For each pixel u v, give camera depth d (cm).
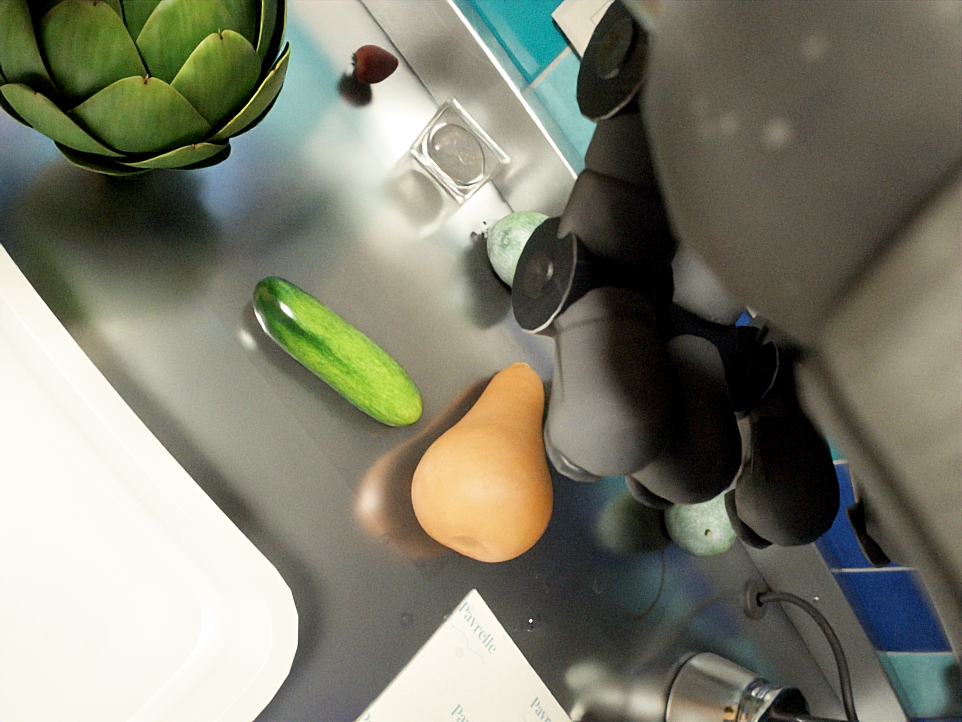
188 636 19.9
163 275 23.6
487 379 32.2
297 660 22.0
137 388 21.7
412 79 36.2
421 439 28.6
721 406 6.3
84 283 21.6
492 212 36.7
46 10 12.9
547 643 29.2
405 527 26.6
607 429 5.1
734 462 6.1
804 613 41.2
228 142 19.9
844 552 38.0
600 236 5.6
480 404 28.1
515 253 31.3
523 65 33.3
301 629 22.5
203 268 24.7
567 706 28.6
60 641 17.3
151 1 13.8
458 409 30.4
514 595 28.9
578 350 5.5
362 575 24.7
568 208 5.8
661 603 34.9
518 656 27.8
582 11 28.8
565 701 28.7
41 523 18.2
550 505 24.4
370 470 26.5
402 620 25.1
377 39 35.5
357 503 25.6
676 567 36.7
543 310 6.0
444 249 33.3
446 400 30.2
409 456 27.9
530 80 33.6
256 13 19.1
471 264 34.2
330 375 24.6
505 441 24.5
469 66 33.5
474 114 35.3
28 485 18.3
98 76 14.1
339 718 22.2
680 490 6.2
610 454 5.2
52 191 21.7
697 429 6.1
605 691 30.3
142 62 14.3
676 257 6.7
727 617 38.3
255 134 28.3
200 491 18.5
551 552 31.1
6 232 20.2
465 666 26.0
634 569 34.4
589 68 5.9
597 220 5.6
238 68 16.4
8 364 18.9
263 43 17.7
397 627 24.9
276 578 19.1
